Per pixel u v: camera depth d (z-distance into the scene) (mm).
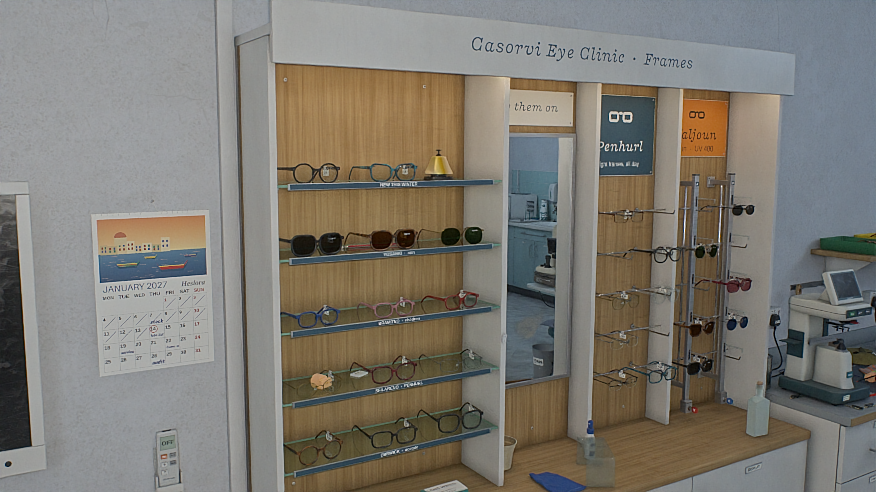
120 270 1877
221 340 2037
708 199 2918
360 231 2170
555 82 2474
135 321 1908
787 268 3289
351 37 1817
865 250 3189
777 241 3232
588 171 2497
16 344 1719
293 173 1864
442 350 2359
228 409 2045
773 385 2987
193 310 1981
